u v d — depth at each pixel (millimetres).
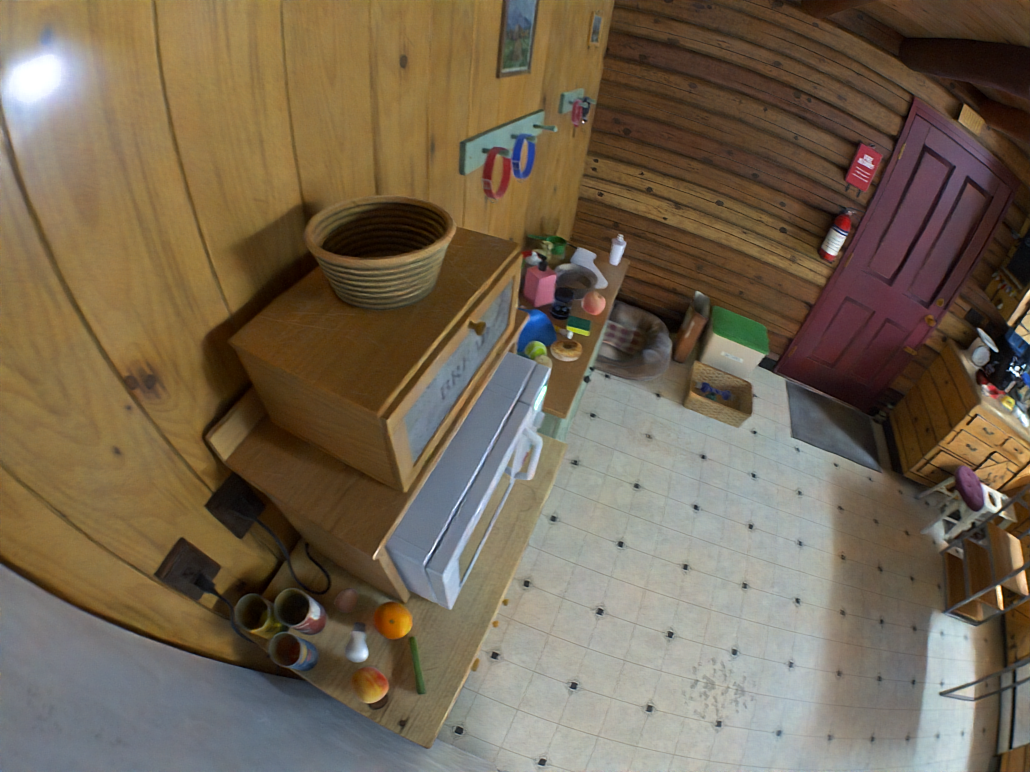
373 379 443
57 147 186
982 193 1205
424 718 616
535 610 1553
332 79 489
